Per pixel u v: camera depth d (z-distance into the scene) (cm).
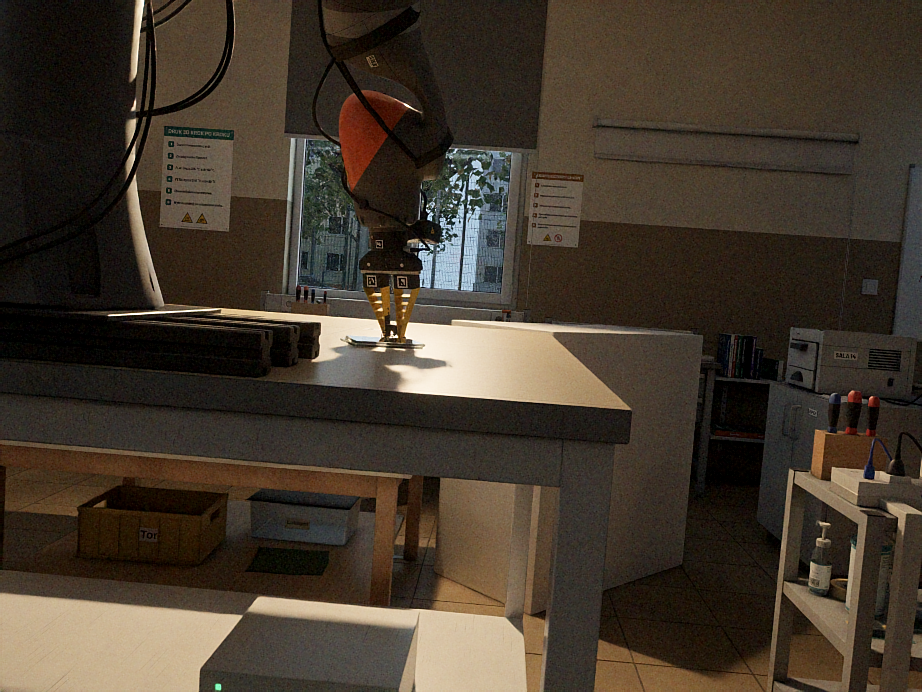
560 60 473.9
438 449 71.1
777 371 456.9
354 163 123.2
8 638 168.1
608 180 476.8
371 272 132.5
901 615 162.0
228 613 188.3
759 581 309.5
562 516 70.9
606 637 248.0
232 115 485.8
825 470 196.8
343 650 143.5
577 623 71.4
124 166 83.0
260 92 484.1
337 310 467.7
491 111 476.0
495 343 144.0
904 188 468.4
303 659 139.0
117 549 237.7
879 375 322.5
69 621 178.1
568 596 71.3
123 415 72.6
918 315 471.1
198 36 483.9
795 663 239.3
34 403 73.0
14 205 70.9
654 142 472.3
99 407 72.7
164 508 263.4
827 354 323.0
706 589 296.5
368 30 110.7
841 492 180.1
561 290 482.2
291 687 132.4
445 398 69.8
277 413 70.8
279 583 229.7
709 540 359.0
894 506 165.7
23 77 74.9
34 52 74.6
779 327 477.0
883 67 464.8
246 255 490.6
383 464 71.5
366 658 141.1
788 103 468.8
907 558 161.2
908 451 298.0
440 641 181.7
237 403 70.9
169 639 173.0
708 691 217.9
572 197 477.9
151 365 72.4
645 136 472.4
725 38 468.3
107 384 71.5
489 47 474.1
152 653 166.2
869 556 165.0
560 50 473.6
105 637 171.8
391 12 110.1
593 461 70.4
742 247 475.2
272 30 481.4
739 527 384.0
